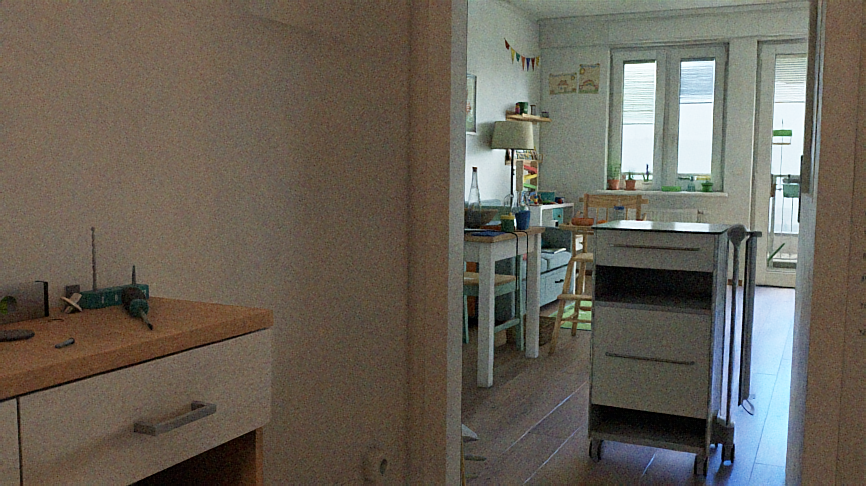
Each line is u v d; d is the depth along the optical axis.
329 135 1.872
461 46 2.206
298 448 1.821
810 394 1.820
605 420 3.097
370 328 2.085
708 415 2.775
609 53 8.033
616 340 2.901
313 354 1.857
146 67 1.364
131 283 1.358
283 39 1.698
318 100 1.825
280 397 1.751
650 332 2.846
